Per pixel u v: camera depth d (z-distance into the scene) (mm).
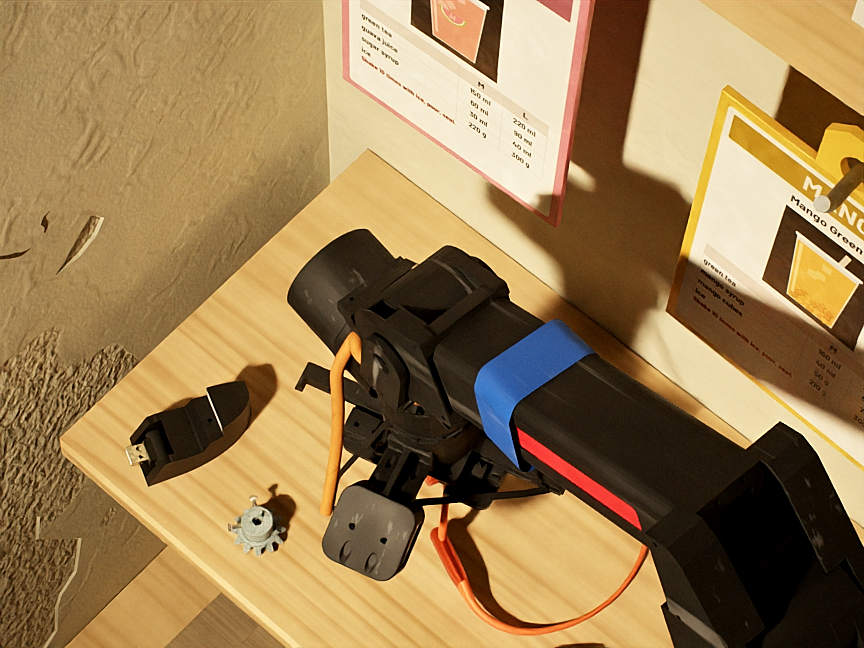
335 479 1269
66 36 1183
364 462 1406
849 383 1138
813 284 1098
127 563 1769
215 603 1784
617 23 1178
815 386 1167
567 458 1039
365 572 1251
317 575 1370
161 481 1396
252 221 1537
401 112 1284
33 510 1551
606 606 1364
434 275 1139
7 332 1347
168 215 1424
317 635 1352
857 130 987
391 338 1129
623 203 1315
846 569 1017
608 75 1223
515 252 1468
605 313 1437
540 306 1461
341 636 1352
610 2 1168
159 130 1339
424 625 1356
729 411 1411
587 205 1349
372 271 1212
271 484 1398
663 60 1172
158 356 1438
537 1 1098
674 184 1256
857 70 1027
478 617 1359
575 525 1389
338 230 1484
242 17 1332
